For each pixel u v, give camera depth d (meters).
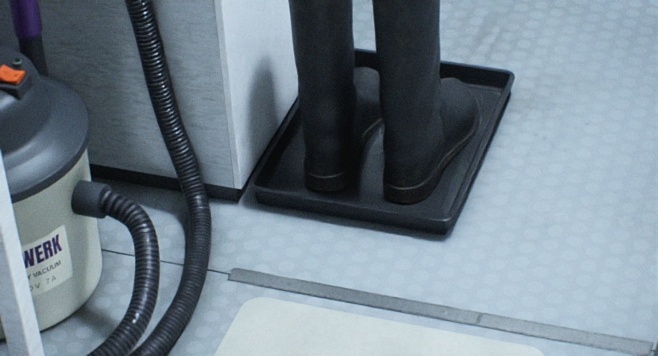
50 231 2.322
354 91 2.595
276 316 2.409
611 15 2.980
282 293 2.450
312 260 2.503
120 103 2.572
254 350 2.357
